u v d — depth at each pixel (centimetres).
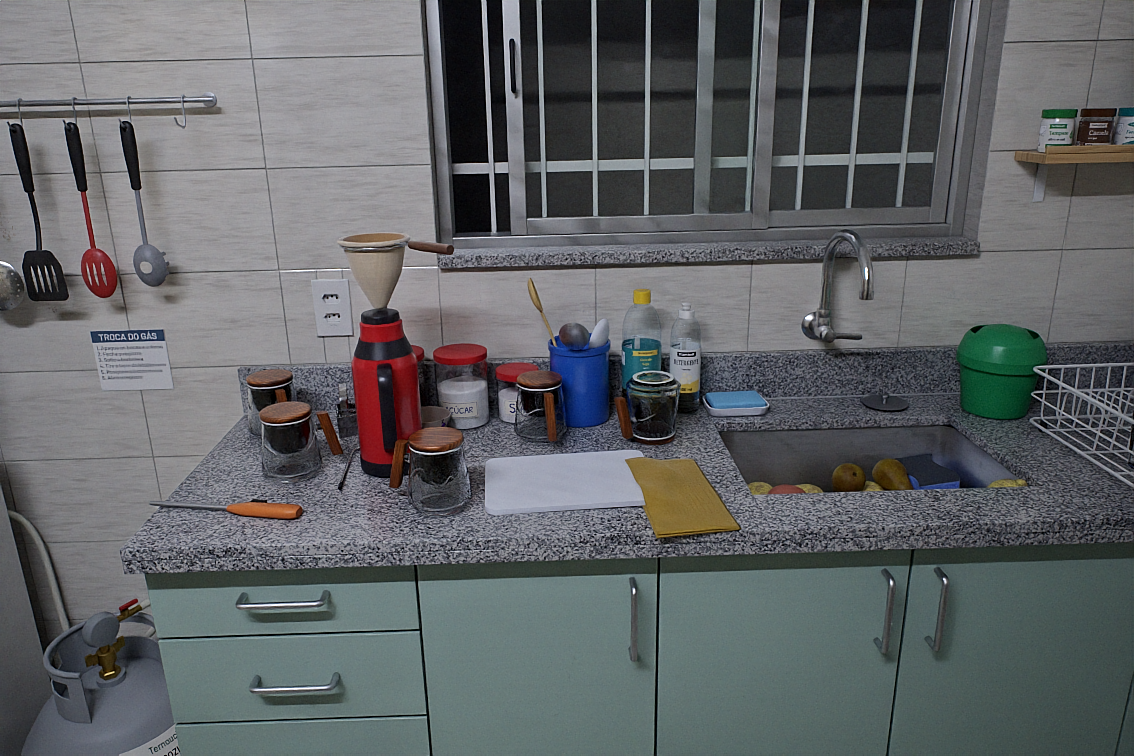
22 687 177.4
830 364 176.6
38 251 159.4
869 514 129.2
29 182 156.5
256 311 172.3
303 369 174.1
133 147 154.9
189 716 138.3
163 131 160.9
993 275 173.7
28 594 191.4
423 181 165.0
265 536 126.7
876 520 127.3
